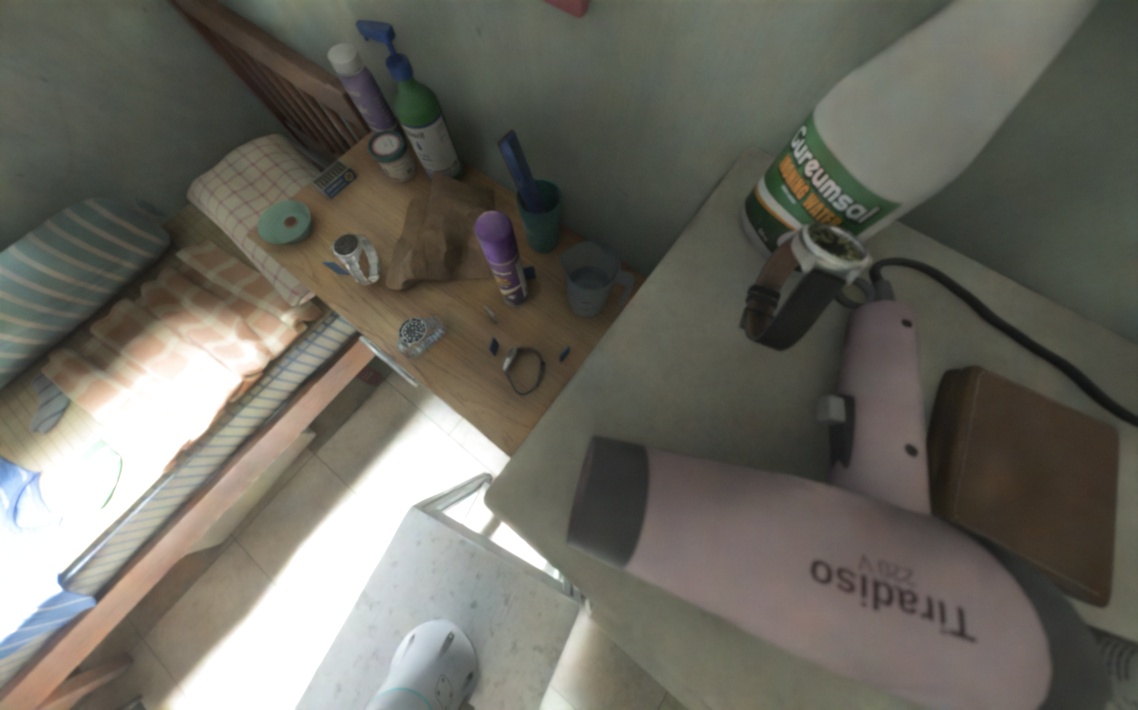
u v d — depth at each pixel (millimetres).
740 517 113
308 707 485
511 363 439
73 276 758
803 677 154
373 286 491
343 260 432
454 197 474
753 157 247
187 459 753
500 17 320
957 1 110
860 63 194
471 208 479
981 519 157
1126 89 149
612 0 249
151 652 972
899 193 141
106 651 973
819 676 154
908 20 171
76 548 686
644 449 140
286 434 928
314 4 504
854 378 168
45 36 667
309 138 989
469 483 892
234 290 839
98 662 965
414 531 554
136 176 875
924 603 98
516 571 536
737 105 252
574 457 184
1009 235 213
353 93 480
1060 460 165
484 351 459
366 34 362
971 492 161
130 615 1000
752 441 186
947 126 121
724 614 114
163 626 991
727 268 219
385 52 487
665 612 162
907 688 100
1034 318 207
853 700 151
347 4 453
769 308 203
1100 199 178
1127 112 153
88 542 689
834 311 209
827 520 112
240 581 1025
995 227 214
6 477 724
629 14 249
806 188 171
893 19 174
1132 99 150
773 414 190
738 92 245
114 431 739
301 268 501
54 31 671
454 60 408
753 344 203
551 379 447
